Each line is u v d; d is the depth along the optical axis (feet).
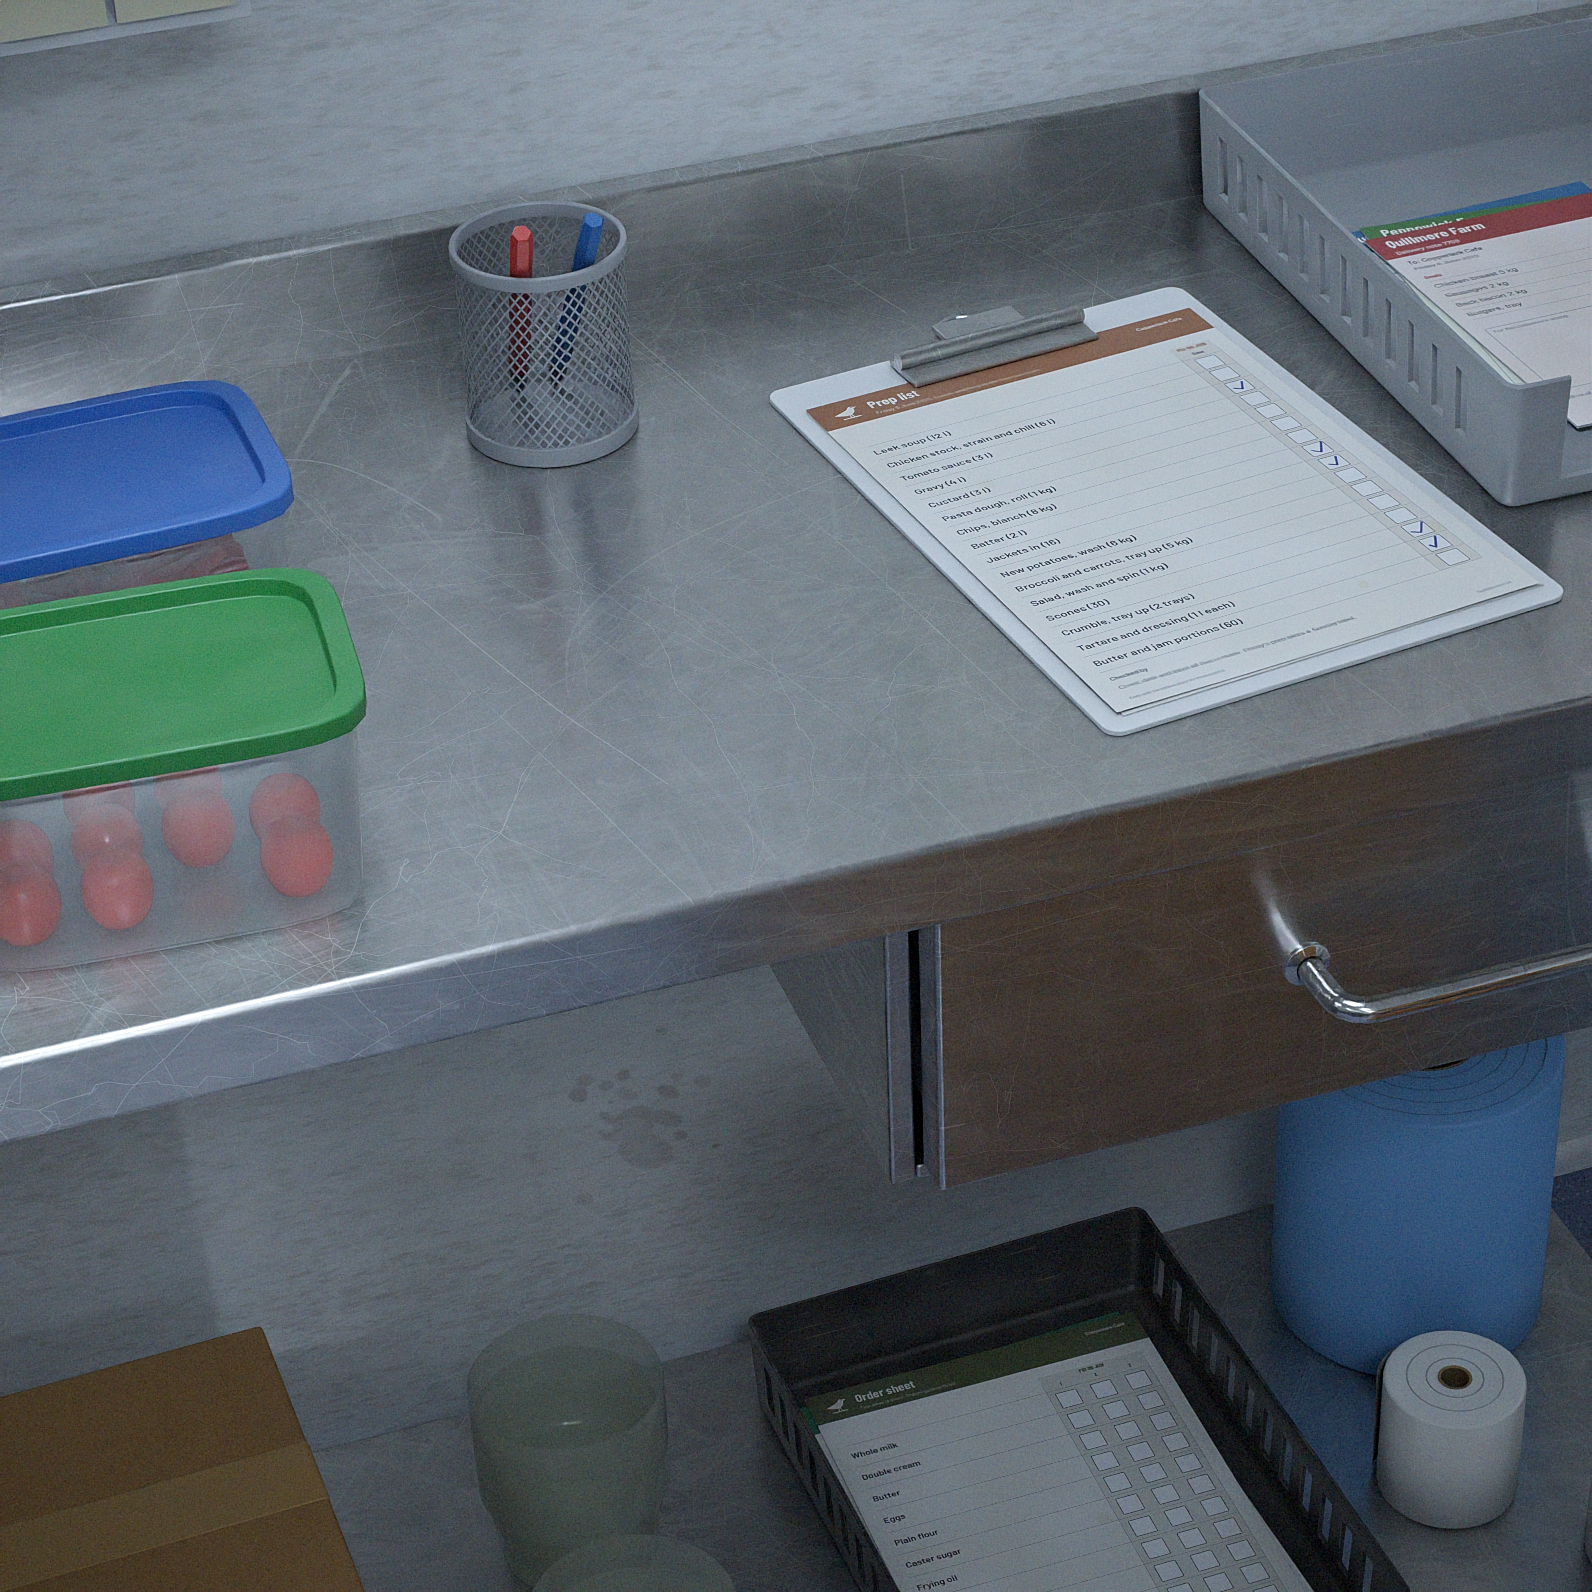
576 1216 7.441
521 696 5.302
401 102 6.061
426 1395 7.565
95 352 6.005
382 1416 7.557
